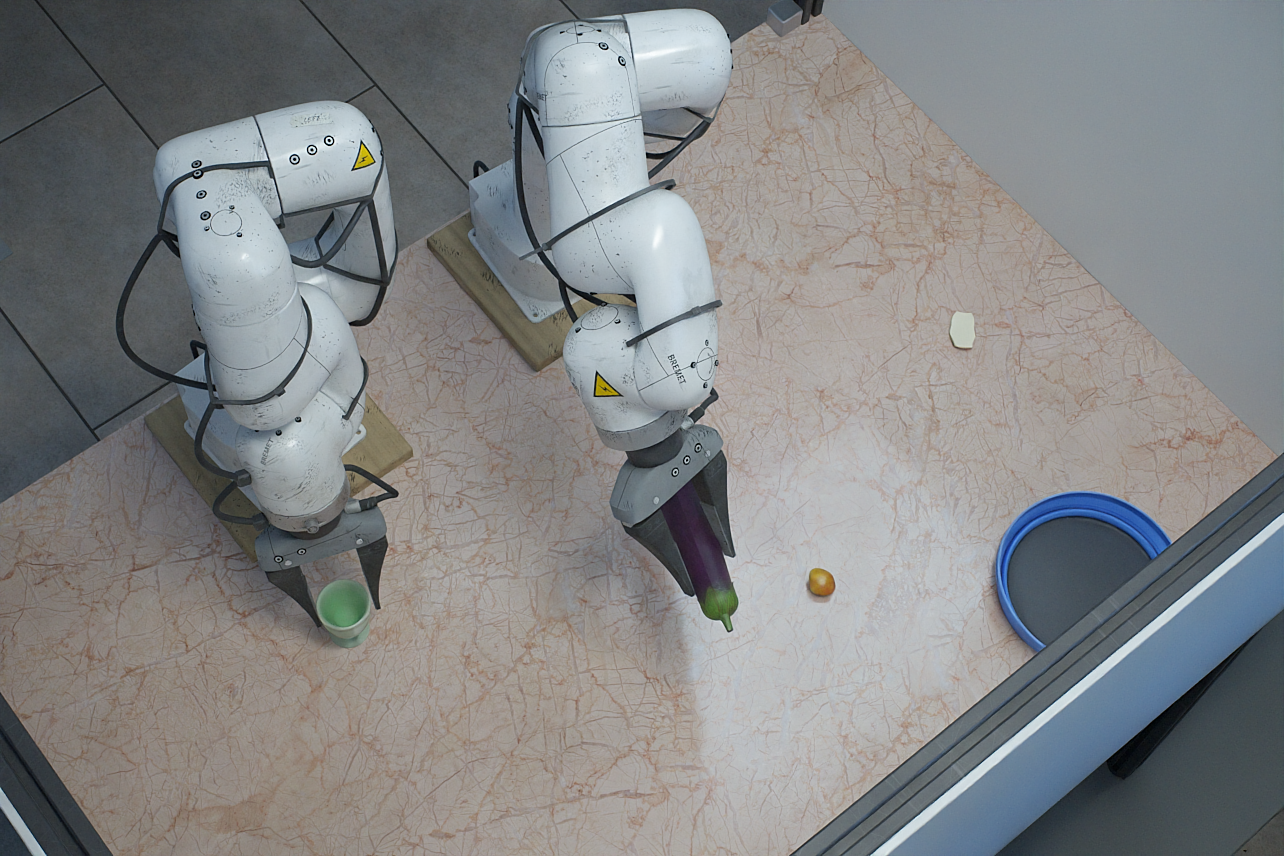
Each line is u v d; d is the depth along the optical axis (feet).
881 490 6.355
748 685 6.030
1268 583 5.067
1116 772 8.505
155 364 9.257
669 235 4.892
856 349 6.590
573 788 5.856
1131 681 4.539
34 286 9.417
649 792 5.861
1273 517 4.179
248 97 9.978
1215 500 6.397
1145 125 6.060
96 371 9.225
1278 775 8.569
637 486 5.263
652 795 5.858
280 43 10.142
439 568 6.157
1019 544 6.282
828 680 6.050
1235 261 6.080
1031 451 6.446
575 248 4.991
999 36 6.416
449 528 6.221
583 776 5.874
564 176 4.958
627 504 5.268
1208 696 8.721
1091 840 8.396
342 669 5.990
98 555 6.122
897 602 6.179
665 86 5.210
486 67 10.136
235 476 5.284
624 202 4.901
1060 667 4.024
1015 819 5.319
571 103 4.896
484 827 5.789
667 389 4.979
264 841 5.739
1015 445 6.454
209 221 4.718
